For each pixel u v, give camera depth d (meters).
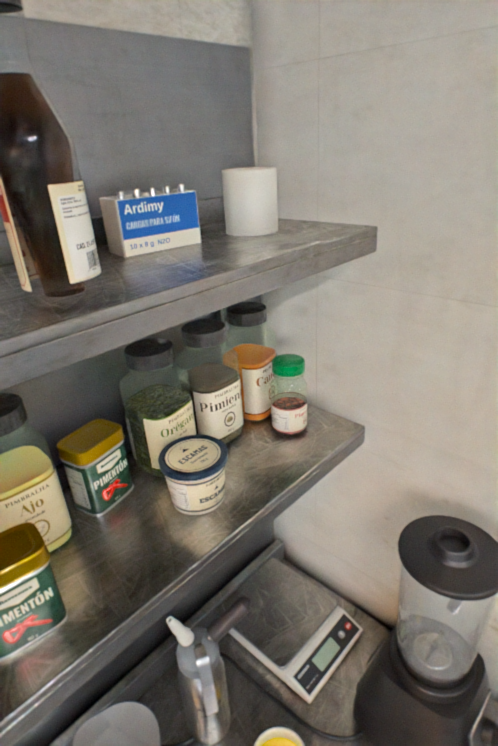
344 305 0.778
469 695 0.706
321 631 0.945
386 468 0.843
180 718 0.848
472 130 0.561
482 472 0.715
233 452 0.725
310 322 0.841
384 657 0.763
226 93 0.706
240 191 0.590
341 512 0.969
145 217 0.529
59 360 0.347
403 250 0.674
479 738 0.712
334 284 0.776
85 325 0.354
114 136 0.597
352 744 0.798
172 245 0.561
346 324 0.789
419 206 0.636
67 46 0.529
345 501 0.949
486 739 0.709
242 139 0.753
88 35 0.542
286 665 0.877
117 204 0.504
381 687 0.746
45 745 0.791
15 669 0.437
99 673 0.840
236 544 0.586
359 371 0.806
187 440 0.636
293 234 0.606
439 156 0.596
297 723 0.831
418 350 0.715
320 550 1.065
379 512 0.894
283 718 0.839
